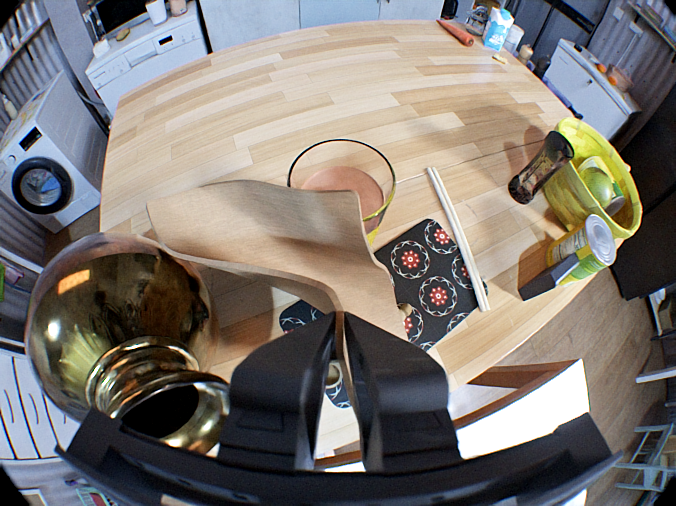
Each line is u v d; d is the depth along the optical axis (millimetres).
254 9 1057
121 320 149
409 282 346
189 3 914
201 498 52
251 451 52
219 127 439
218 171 402
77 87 1105
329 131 439
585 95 1161
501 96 522
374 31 601
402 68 528
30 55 549
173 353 179
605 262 259
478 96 510
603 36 950
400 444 54
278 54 536
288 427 59
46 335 106
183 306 201
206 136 431
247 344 310
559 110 540
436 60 557
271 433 57
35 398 472
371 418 91
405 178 409
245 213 250
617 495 596
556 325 1219
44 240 1245
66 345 116
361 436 89
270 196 213
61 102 851
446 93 502
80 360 122
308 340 95
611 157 361
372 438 69
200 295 225
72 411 120
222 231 246
